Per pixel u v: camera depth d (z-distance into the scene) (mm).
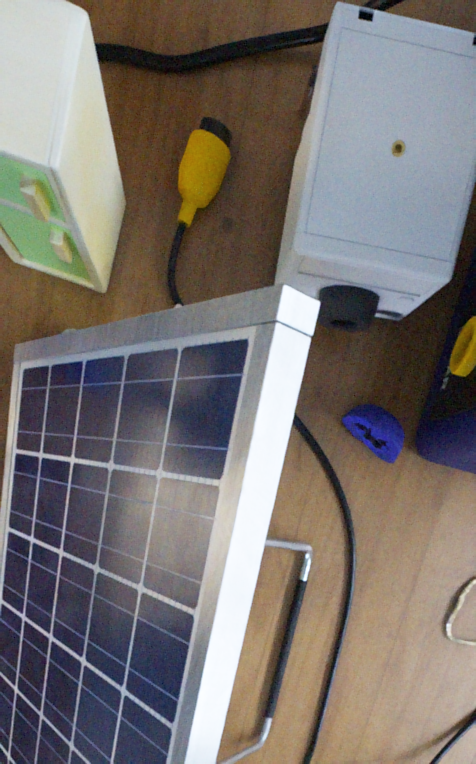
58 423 453
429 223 418
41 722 499
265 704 639
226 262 509
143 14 455
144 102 472
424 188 411
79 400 424
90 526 417
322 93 393
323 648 621
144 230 500
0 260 503
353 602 607
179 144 482
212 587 307
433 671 633
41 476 482
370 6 428
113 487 389
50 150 314
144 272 509
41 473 481
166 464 340
